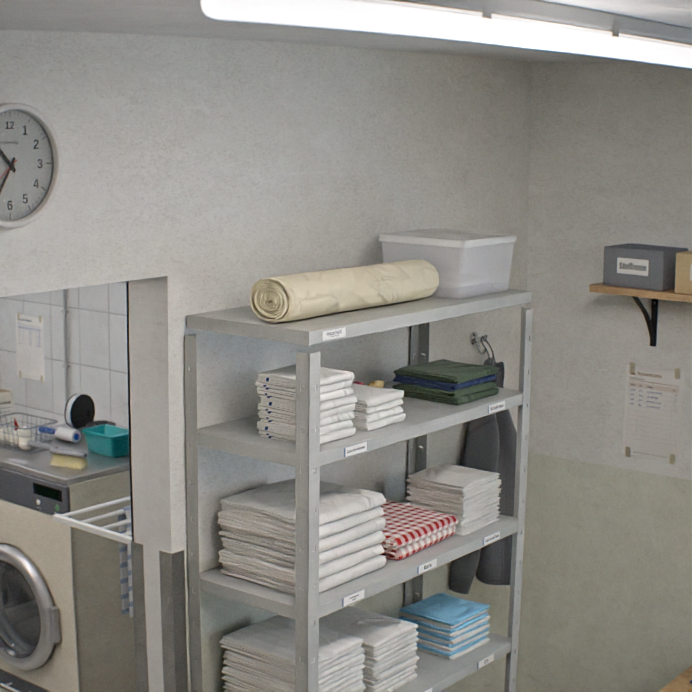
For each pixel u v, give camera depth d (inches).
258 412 133.53
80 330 242.73
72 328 244.06
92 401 230.19
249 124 138.40
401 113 158.35
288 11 65.32
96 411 242.67
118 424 239.38
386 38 131.77
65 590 200.12
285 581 133.40
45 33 116.32
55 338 247.42
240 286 140.14
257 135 139.53
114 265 126.22
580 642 185.85
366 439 133.12
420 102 161.06
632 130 171.83
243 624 146.22
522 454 156.69
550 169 180.14
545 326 183.66
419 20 73.65
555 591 187.52
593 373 179.91
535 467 187.30
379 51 153.82
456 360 173.03
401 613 158.53
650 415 175.28
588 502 182.65
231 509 136.30
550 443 185.35
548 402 184.79
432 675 150.58
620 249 165.92
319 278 131.47
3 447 213.03
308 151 146.11
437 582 175.53
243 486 143.86
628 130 172.18
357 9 69.29
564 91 177.24
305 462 126.38
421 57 160.26
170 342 133.13
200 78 132.12
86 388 243.62
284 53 141.28
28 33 114.83
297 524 127.96
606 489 180.68
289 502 136.33
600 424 180.14
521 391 156.64
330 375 131.46
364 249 155.66
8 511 206.48
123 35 123.55
